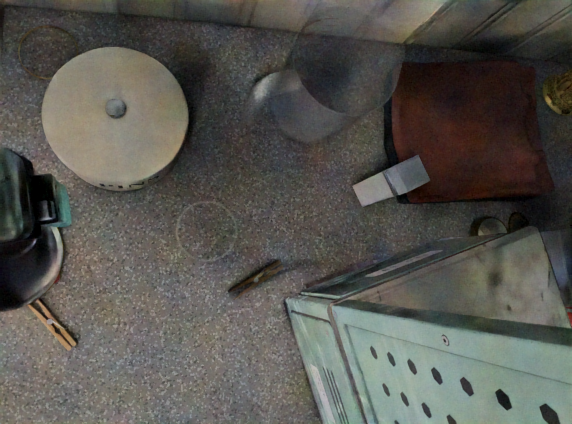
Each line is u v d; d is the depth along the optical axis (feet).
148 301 1.828
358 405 1.206
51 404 1.697
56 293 1.748
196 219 1.913
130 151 1.661
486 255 1.318
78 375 1.733
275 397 1.905
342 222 2.073
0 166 0.822
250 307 1.924
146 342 1.807
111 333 1.780
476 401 0.699
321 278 2.016
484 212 2.264
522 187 2.113
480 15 2.036
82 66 1.657
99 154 1.634
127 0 1.856
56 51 1.854
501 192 2.073
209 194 1.939
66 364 1.727
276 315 1.947
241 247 1.945
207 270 1.899
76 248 1.785
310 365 1.569
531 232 1.370
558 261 2.334
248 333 1.909
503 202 2.298
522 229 1.382
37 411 1.682
